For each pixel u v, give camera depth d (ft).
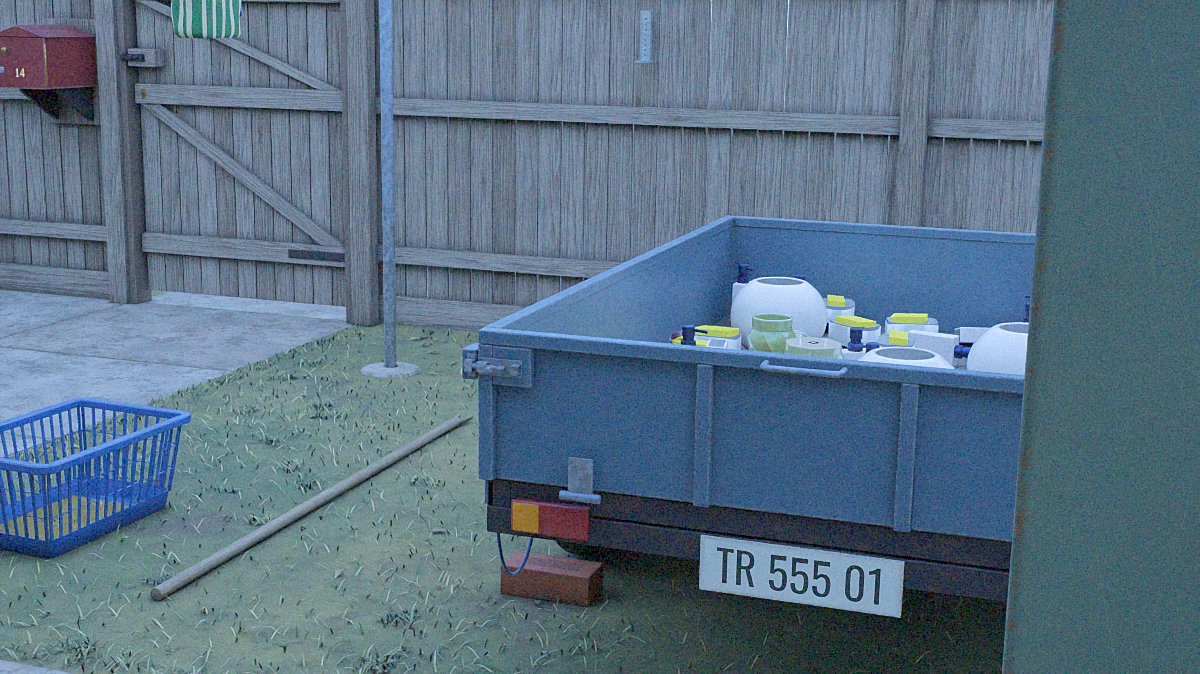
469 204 21.899
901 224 19.491
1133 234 1.969
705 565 9.380
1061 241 2.000
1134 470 2.026
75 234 24.113
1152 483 2.021
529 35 21.101
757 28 20.025
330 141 22.365
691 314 13.893
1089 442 2.038
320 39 22.099
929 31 18.916
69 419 14.370
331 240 22.573
